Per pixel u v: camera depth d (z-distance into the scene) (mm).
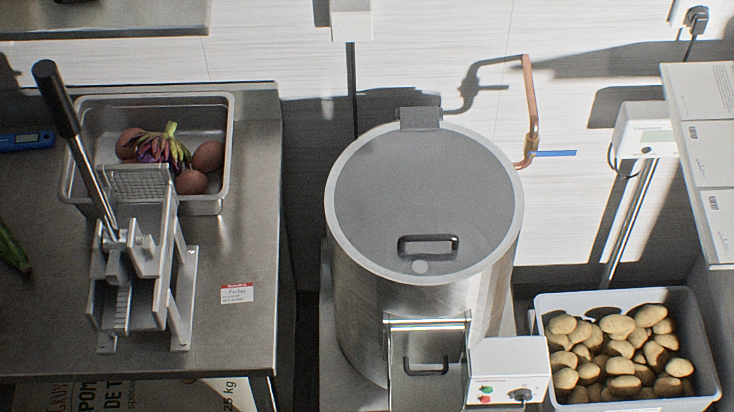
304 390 2692
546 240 2590
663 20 1923
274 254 1921
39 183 2023
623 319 2543
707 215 1732
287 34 1929
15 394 2405
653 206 2468
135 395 2309
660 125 2025
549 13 1899
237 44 1949
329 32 1928
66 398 2316
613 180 2369
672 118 1860
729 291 2446
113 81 2031
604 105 2134
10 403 2470
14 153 2066
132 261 1642
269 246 1931
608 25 1930
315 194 2388
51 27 1504
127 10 1522
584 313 2619
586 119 2173
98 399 2312
